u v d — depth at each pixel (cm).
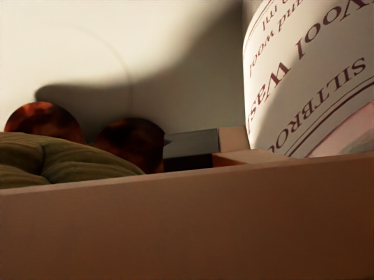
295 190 10.9
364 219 9.9
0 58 34.3
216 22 33.2
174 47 33.8
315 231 9.8
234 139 16.0
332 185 10.9
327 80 22.3
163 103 35.2
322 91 22.2
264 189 11.0
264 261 9.3
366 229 9.7
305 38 24.6
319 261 9.1
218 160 15.3
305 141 21.6
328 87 22.0
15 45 34.0
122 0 32.8
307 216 10.2
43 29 33.6
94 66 34.4
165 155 15.7
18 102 35.4
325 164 11.6
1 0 33.0
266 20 27.9
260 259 9.3
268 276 8.9
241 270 9.1
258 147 24.2
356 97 20.8
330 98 21.6
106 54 34.1
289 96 23.6
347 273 8.8
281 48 25.7
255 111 25.6
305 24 25.1
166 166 15.6
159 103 35.2
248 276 9.0
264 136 24.0
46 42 33.9
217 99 35.1
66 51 34.1
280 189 11.0
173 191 11.3
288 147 22.2
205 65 34.2
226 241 9.8
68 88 35.0
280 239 9.7
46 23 33.4
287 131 22.7
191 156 15.5
